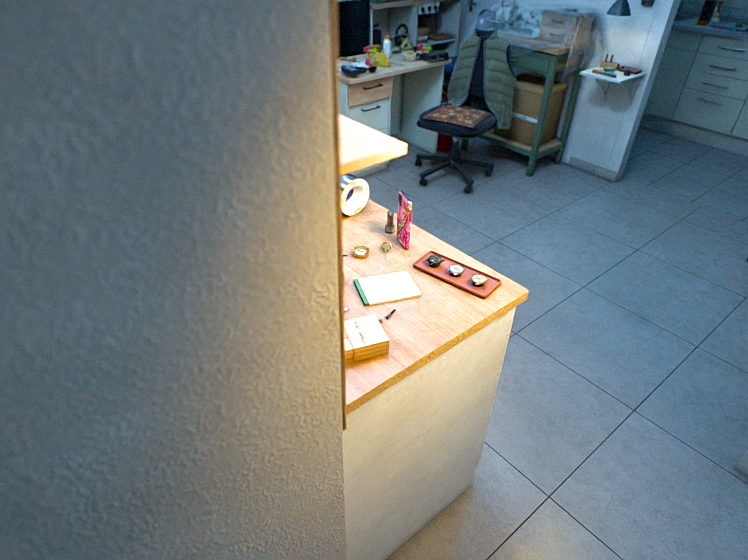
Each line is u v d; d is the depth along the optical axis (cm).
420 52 381.7
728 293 273.2
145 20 42.2
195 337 61.1
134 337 55.7
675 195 367.4
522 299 130.2
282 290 66.8
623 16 338.2
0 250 43.2
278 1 48.6
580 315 257.0
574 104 383.5
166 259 53.7
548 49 340.2
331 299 74.0
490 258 298.4
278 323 69.2
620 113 363.1
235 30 47.3
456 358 124.9
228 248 58.2
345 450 110.7
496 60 350.4
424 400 124.3
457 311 123.2
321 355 78.7
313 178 61.4
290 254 64.7
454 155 377.9
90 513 63.4
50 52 39.0
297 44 51.9
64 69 40.1
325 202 64.5
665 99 454.7
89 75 41.4
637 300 267.5
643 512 172.9
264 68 50.8
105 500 64.0
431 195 363.6
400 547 162.6
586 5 353.9
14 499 55.4
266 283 64.4
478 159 417.1
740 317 257.0
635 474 184.6
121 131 45.0
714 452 192.5
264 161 55.9
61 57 39.6
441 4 517.3
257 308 65.4
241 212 57.0
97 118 43.3
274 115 54.0
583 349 237.1
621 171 384.0
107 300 51.6
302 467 90.3
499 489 179.3
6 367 48.2
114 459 61.8
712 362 231.1
